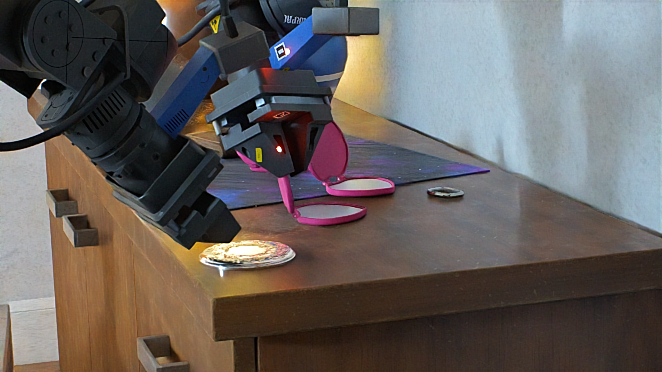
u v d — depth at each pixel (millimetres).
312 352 1169
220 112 1300
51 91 1141
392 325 1186
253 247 1236
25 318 3549
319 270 1185
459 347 1208
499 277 1184
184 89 1152
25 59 1052
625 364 1259
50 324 3571
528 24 1516
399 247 1252
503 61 1584
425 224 1331
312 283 1148
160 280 1424
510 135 1583
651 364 1267
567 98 1447
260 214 1388
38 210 3524
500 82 1596
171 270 1257
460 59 1697
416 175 1538
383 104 1964
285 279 1161
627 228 1297
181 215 1147
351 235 1298
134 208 1169
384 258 1217
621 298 1246
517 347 1224
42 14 1047
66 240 2112
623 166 1351
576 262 1203
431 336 1198
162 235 1316
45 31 1051
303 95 1327
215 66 1156
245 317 1125
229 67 1153
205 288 1142
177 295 1241
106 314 1793
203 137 1693
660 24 1266
